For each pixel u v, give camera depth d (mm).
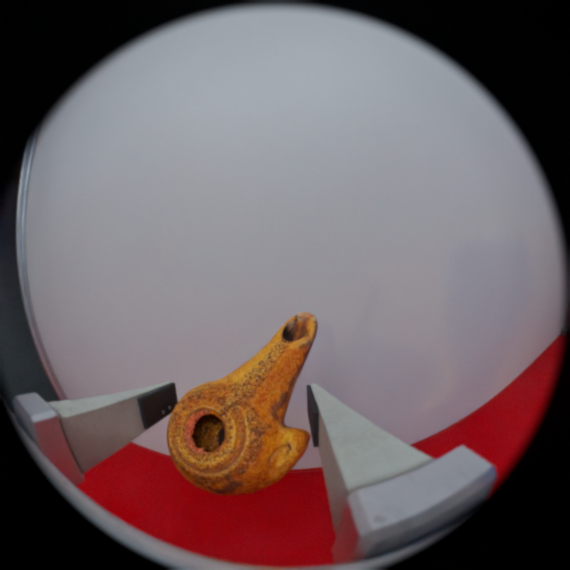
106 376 232
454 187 142
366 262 171
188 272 184
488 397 205
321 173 156
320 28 84
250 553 84
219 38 97
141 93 127
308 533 117
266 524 139
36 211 174
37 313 235
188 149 155
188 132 150
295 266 176
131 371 221
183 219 172
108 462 194
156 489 176
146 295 192
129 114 138
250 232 172
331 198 161
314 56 111
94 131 140
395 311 179
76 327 218
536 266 135
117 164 158
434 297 173
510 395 169
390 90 117
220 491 51
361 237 167
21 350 554
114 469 184
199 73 124
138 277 188
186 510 149
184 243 177
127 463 215
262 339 194
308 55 111
